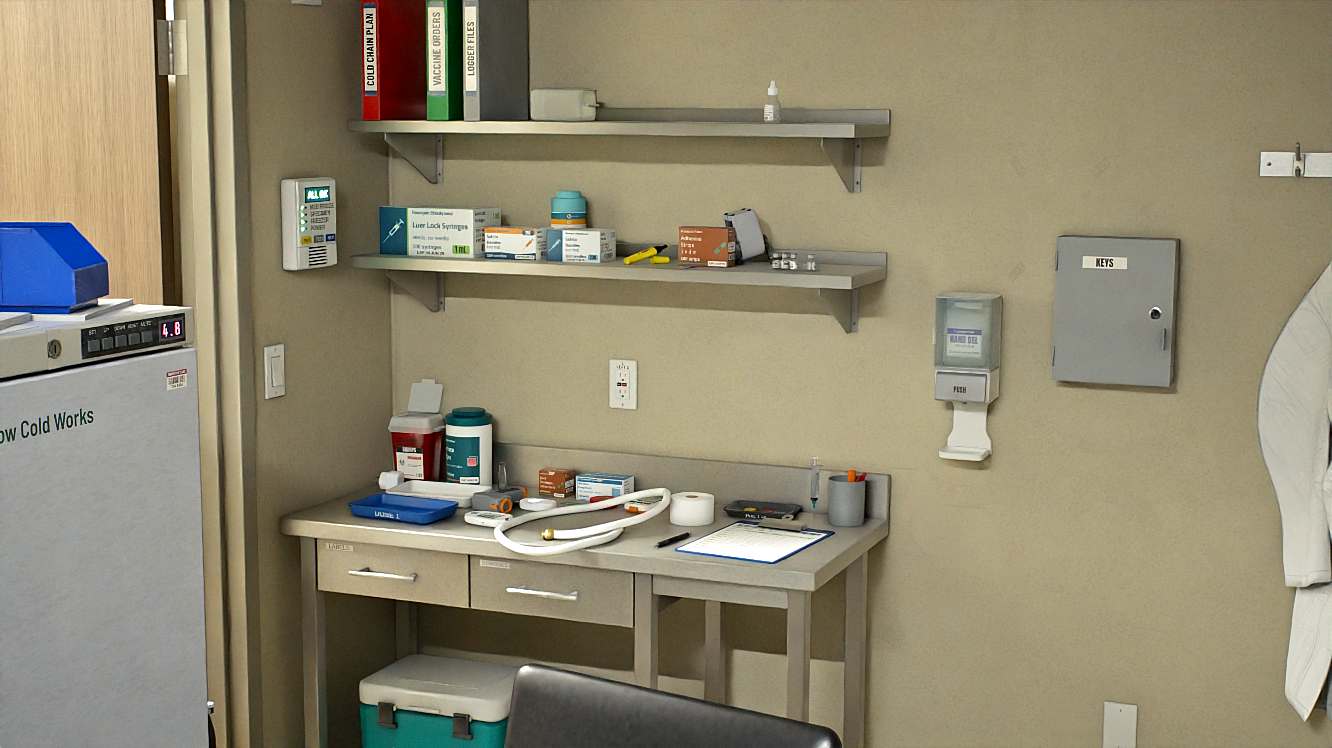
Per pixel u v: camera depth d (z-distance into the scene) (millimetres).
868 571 4146
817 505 4140
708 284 4202
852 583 4047
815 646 4219
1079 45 3822
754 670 4284
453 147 4403
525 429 4429
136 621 2506
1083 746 4012
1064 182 3870
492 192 4379
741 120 4108
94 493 2410
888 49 3974
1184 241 3793
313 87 4151
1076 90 3836
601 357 4328
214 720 4061
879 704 4178
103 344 2409
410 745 4136
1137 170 3810
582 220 4213
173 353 2546
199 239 3910
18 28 3974
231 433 3963
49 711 2354
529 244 4131
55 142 3976
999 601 4041
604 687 2877
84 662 2411
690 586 3755
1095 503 3933
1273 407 3768
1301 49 3660
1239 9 3694
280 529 4069
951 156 3953
